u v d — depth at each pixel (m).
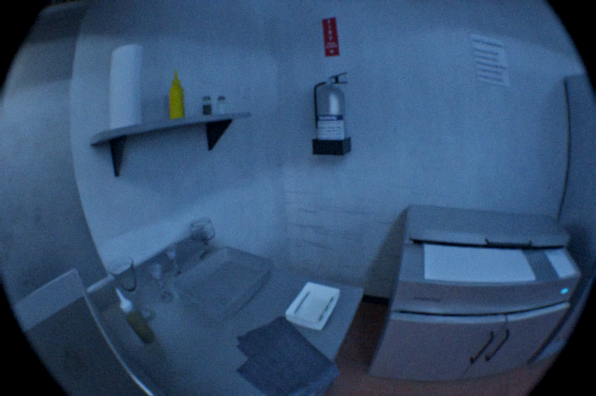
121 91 0.483
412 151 1.251
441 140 1.144
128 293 0.620
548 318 0.323
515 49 0.654
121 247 0.646
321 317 0.546
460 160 1.114
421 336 0.699
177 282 0.678
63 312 0.235
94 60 0.433
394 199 1.386
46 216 0.345
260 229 1.503
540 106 0.677
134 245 0.703
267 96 1.433
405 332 0.730
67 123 0.402
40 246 0.303
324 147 1.300
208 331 0.538
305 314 0.588
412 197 1.325
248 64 1.215
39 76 0.221
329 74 1.342
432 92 1.085
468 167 1.097
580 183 0.423
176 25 0.714
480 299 0.588
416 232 0.942
